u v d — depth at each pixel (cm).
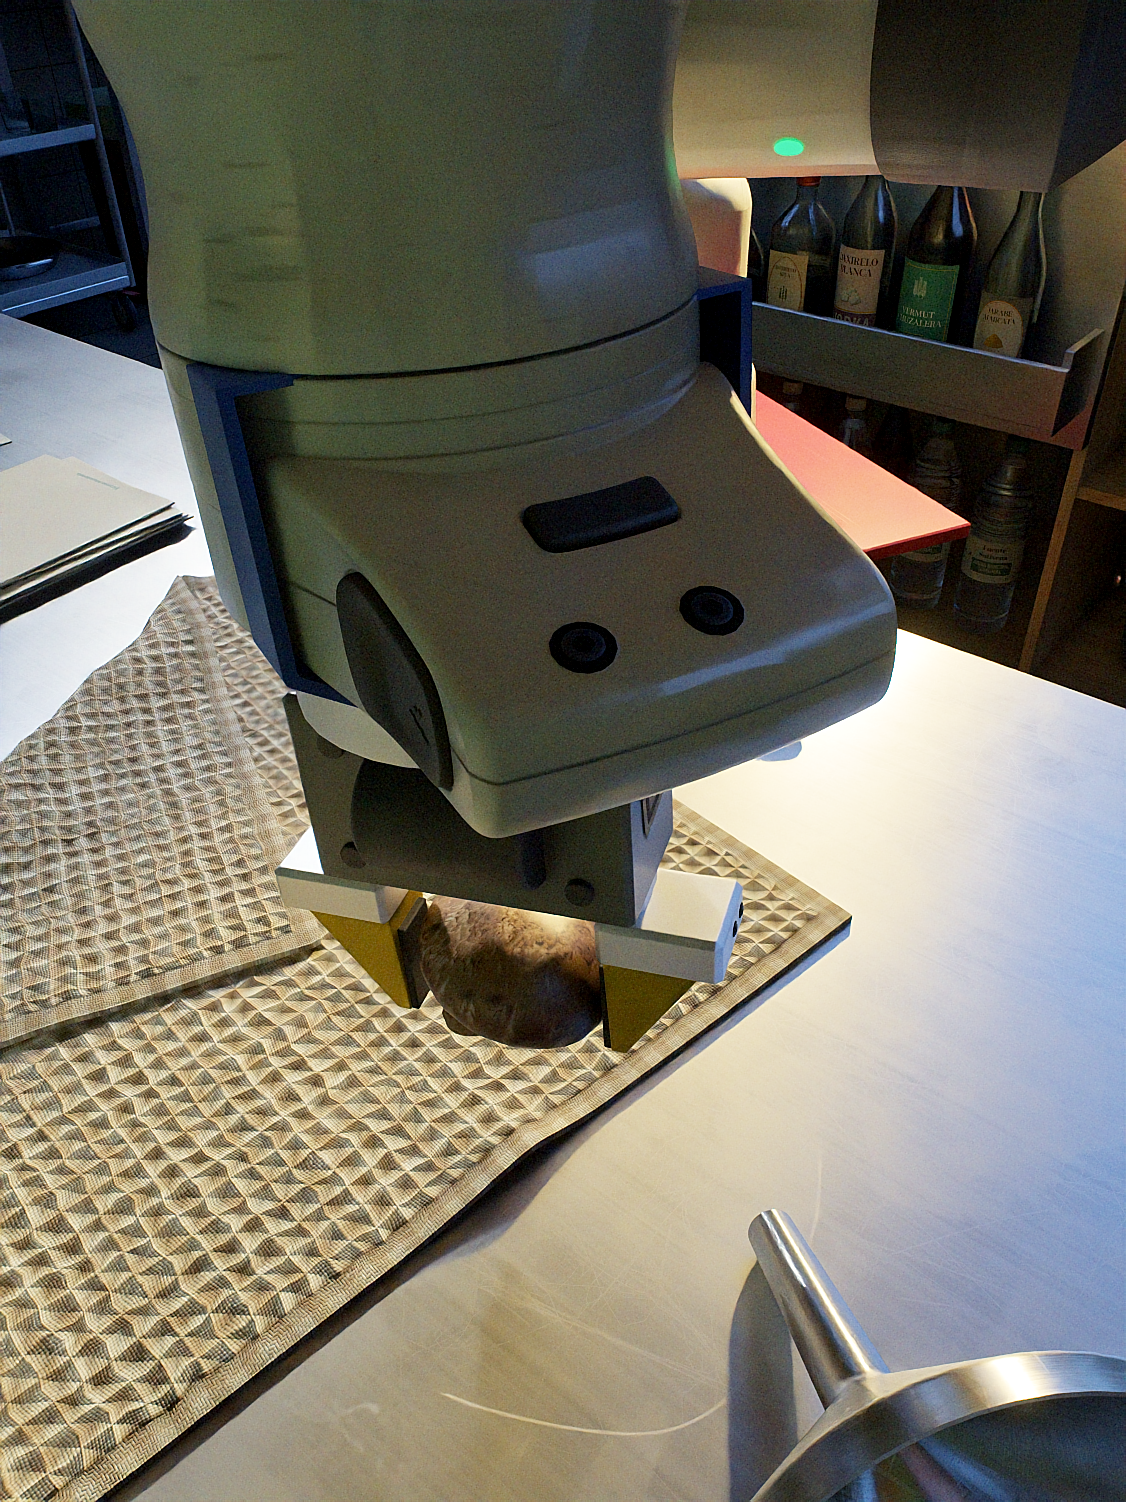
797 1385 25.6
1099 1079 31.7
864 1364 22.8
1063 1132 30.5
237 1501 23.9
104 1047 32.6
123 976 34.4
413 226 15.4
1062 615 187.1
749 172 23.9
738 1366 25.9
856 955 35.3
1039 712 44.9
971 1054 32.4
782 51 20.4
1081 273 149.1
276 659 18.3
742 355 19.7
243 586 18.7
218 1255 27.8
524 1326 26.7
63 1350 26.1
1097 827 39.7
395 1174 29.4
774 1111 31.0
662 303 17.4
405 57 14.2
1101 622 197.7
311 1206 28.8
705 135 22.4
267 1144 30.2
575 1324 26.7
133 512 56.5
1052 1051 32.5
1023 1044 32.7
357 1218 28.5
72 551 53.7
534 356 16.5
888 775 42.0
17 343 78.9
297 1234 28.2
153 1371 25.7
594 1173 29.7
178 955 35.0
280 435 16.9
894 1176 29.5
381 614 15.4
